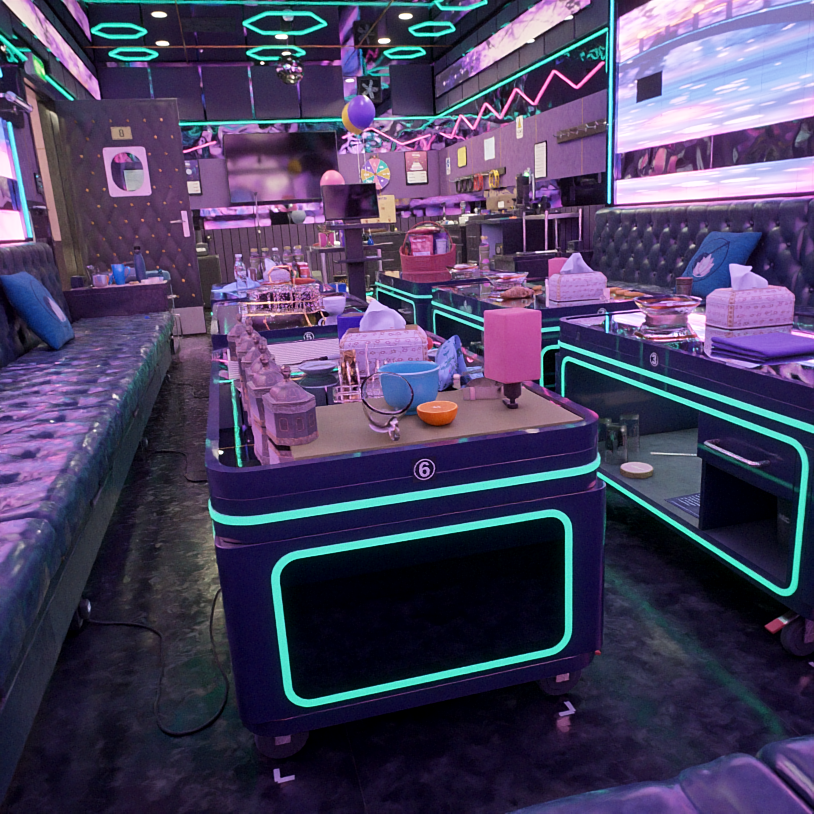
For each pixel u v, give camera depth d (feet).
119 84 28.075
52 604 4.967
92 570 6.925
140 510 8.358
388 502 3.720
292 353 6.723
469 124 27.696
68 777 4.282
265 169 30.046
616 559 6.524
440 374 4.854
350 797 4.008
